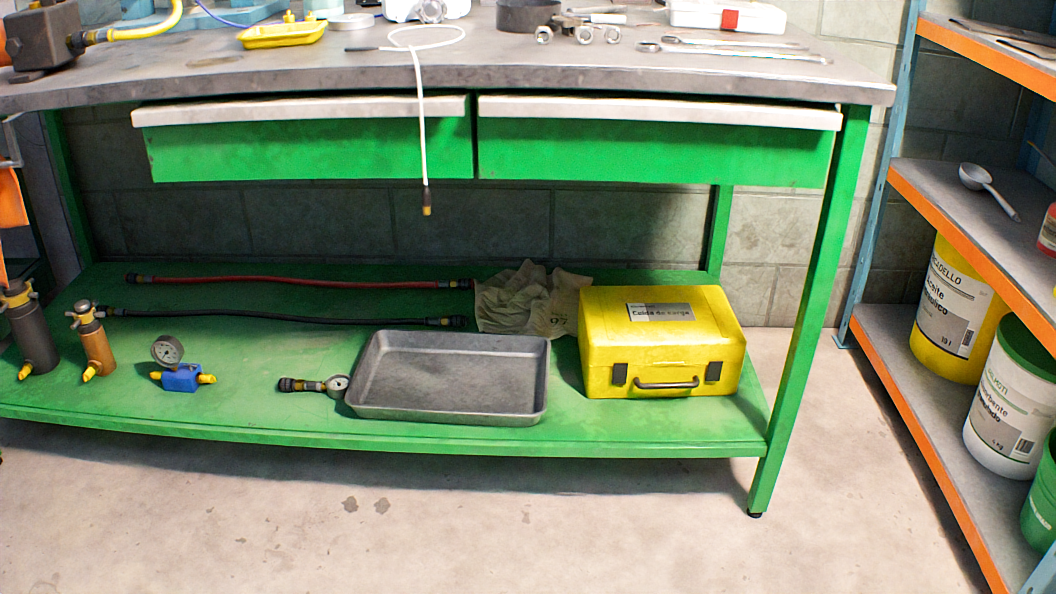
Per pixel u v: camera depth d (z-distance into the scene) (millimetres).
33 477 1320
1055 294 999
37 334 1290
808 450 1469
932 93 1517
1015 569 1010
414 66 850
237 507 1309
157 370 1363
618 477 1411
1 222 950
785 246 1751
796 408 1155
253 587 1147
